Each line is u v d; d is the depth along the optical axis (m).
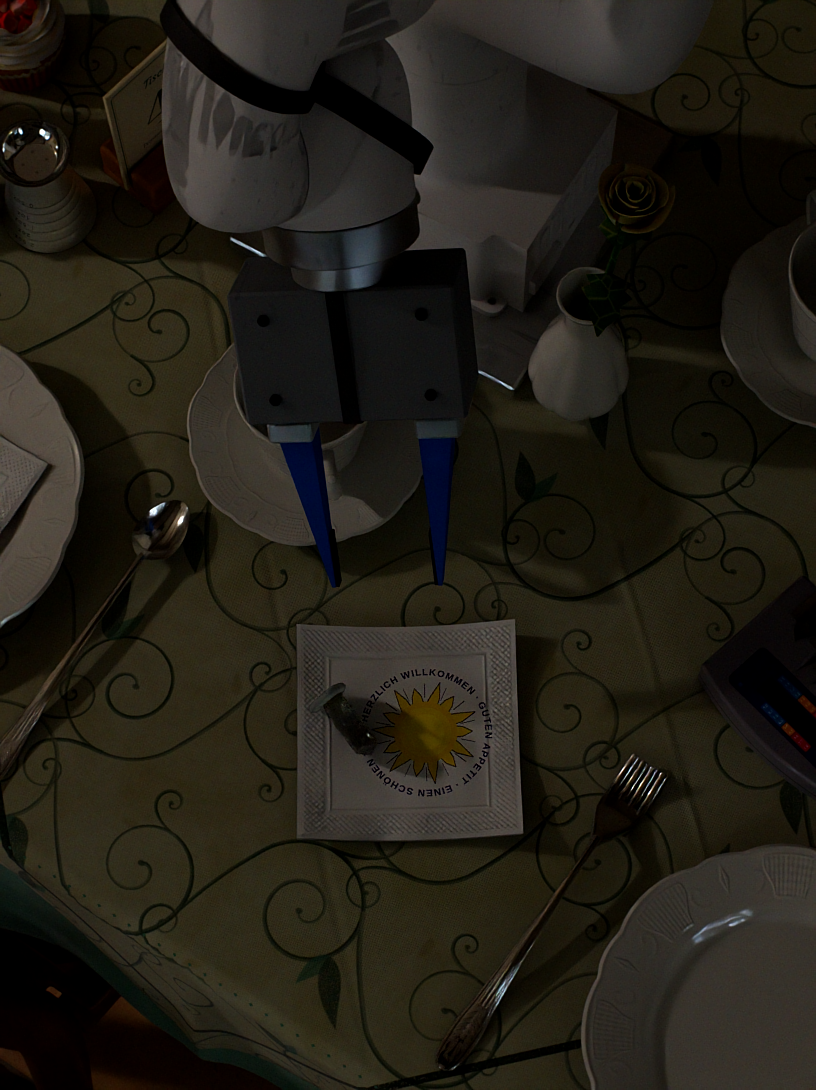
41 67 1.467
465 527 1.383
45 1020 1.489
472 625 1.353
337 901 1.304
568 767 1.330
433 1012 1.281
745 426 1.404
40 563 1.357
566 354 1.341
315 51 1.053
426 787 1.324
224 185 1.103
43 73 1.477
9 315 1.435
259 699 1.346
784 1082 1.261
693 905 1.285
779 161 1.468
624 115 1.467
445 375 1.195
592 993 1.263
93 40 1.504
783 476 1.392
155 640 1.359
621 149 1.458
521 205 1.360
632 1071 1.255
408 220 1.169
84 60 1.499
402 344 1.190
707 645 1.355
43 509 1.373
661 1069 1.263
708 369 1.418
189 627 1.362
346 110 1.119
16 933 1.595
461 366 1.192
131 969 1.380
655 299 1.435
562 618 1.362
